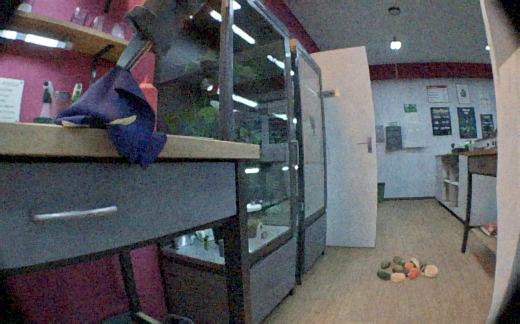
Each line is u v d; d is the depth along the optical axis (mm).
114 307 851
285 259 1381
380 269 1656
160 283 1120
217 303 974
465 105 4282
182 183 463
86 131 268
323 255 2277
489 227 1405
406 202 4664
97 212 268
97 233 297
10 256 167
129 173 358
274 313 1313
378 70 4878
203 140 480
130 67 350
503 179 72
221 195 571
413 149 4914
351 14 3055
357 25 3352
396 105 5077
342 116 2483
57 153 230
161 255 1114
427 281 1381
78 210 247
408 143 4852
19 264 177
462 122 4326
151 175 398
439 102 4583
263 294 1132
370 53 4353
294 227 1516
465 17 2369
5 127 163
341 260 2098
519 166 57
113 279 882
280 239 1326
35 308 511
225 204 582
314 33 3738
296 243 1703
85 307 721
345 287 1567
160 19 328
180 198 457
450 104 4468
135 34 344
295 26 3188
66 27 568
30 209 207
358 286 1550
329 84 2541
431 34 3180
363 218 2371
